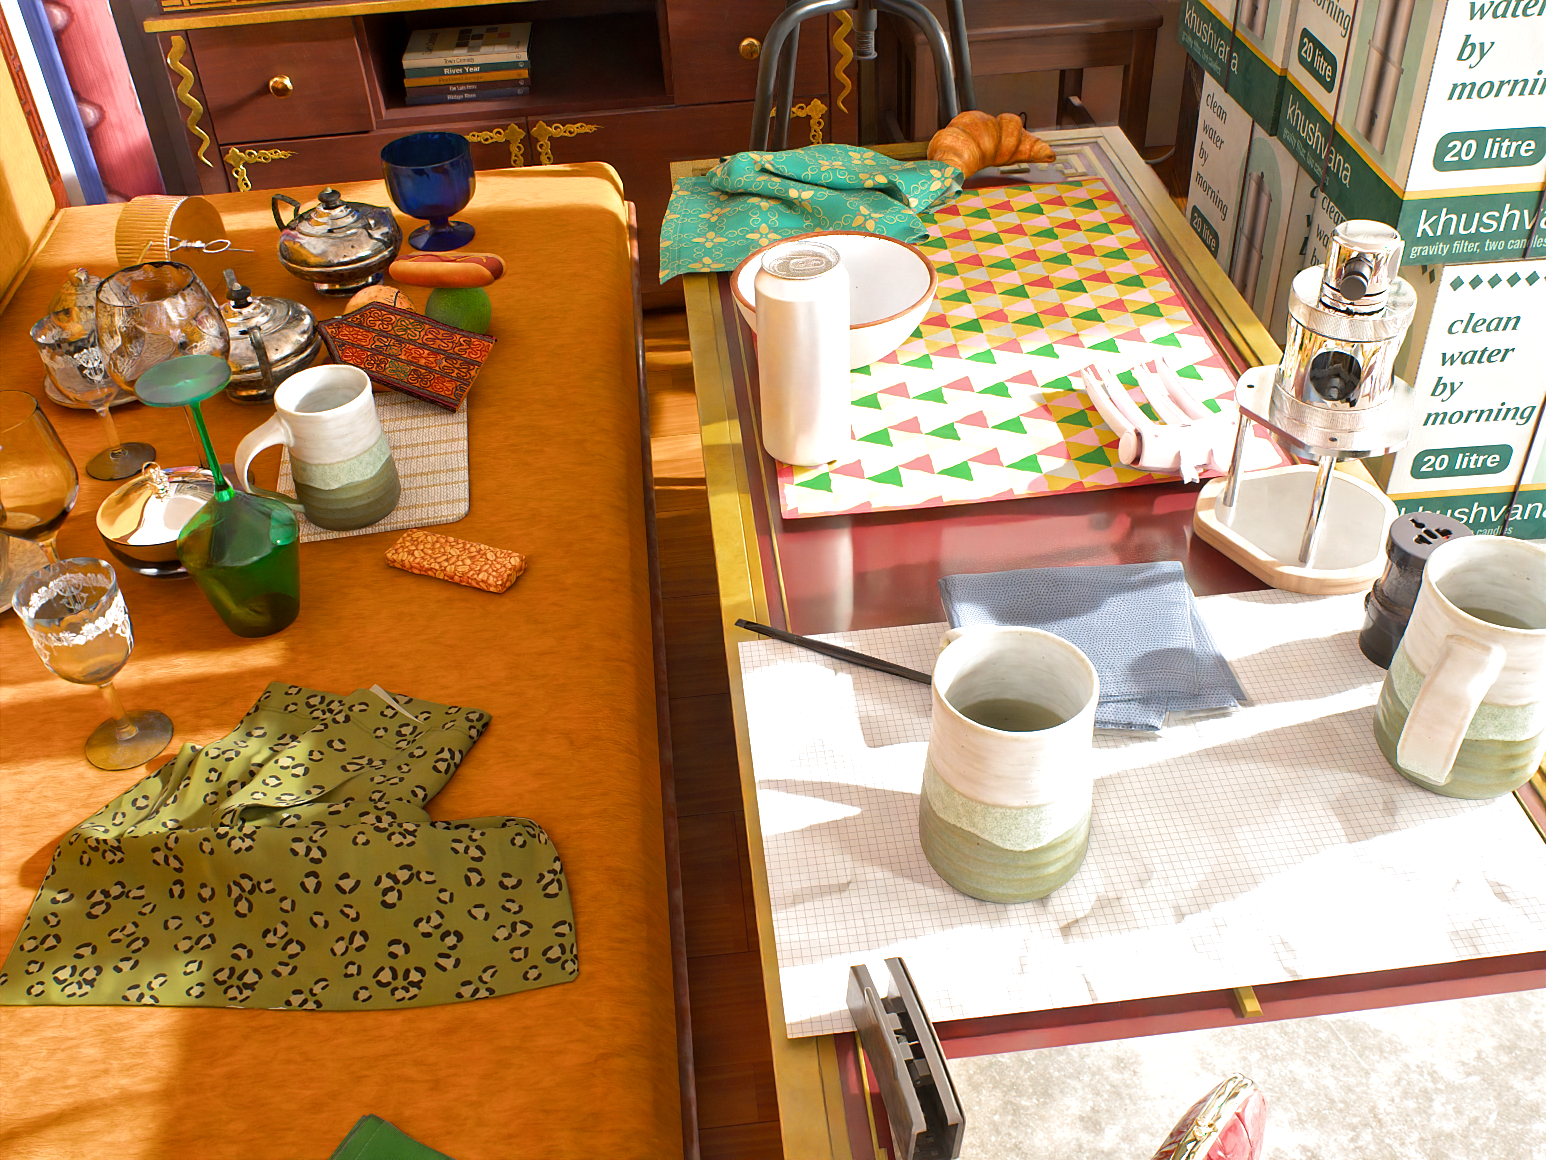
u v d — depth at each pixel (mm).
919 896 802
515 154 2324
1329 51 1354
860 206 1404
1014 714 817
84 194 2087
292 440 1296
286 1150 878
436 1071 916
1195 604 963
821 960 773
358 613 1263
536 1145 875
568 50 2489
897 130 2657
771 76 1862
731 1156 1349
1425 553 869
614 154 2341
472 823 1054
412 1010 951
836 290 1029
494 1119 889
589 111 2310
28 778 1128
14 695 1201
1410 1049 714
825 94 2322
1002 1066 717
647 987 972
